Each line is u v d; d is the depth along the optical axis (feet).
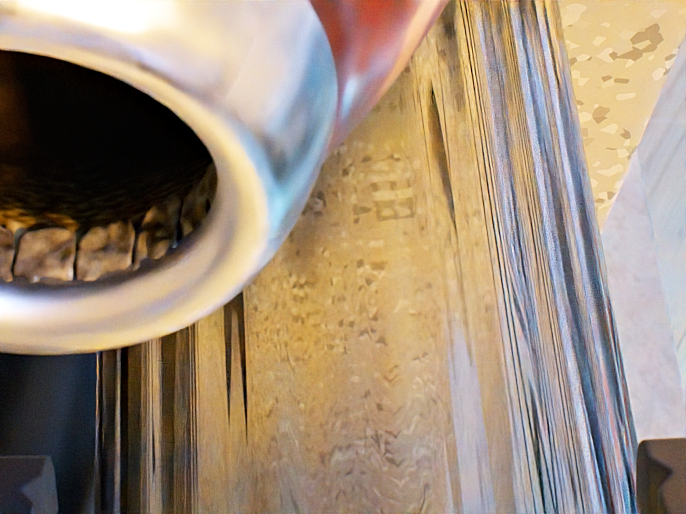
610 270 1.517
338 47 0.447
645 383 1.462
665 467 0.489
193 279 0.466
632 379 1.463
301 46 0.426
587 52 0.917
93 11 0.391
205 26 0.402
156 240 0.483
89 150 0.576
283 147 0.427
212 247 0.457
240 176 0.426
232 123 0.413
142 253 0.486
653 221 6.690
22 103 0.607
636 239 1.537
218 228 0.452
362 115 0.496
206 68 0.403
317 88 0.436
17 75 0.622
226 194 0.438
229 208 0.441
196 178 0.515
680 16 0.900
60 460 0.850
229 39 0.406
